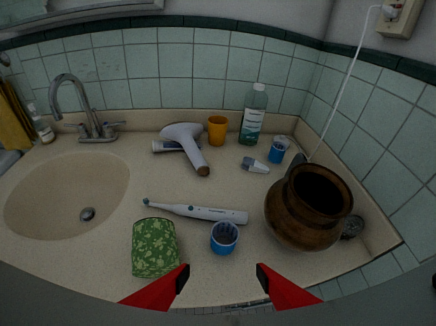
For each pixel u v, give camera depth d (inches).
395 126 10.01
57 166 16.41
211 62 18.39
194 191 15.42
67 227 14.47
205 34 16.10
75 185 18.49
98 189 19.48
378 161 11.77
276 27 16.55
